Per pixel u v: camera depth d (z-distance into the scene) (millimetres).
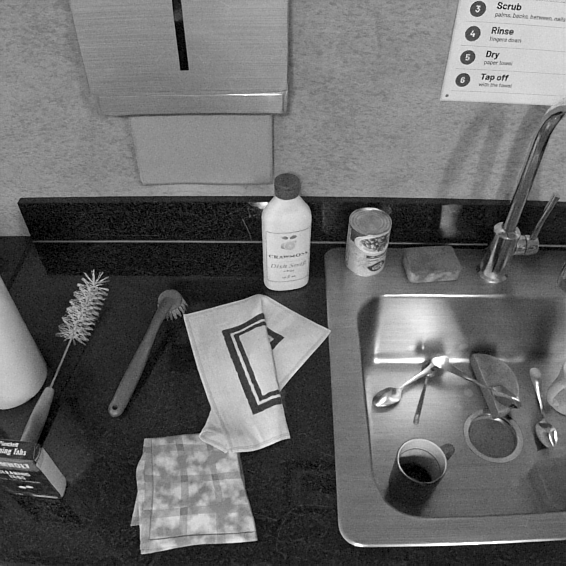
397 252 1036
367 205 994
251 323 905
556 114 715
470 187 982
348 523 675
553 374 1054
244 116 838
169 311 910
